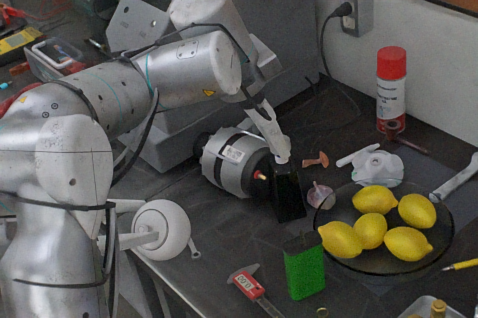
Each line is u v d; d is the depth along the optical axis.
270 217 1.404
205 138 1.490
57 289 0.672
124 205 1.161
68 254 0.679
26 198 0.677
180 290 1.282
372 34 1.589
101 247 1.059
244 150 1.385
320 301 1.219
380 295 1.209
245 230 1.384
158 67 1.023
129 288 2.234
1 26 2.256
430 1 1.365
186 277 1.306
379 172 1.403
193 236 1.390
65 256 0.677
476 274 1.219
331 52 1.742
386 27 1.541
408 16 1.471
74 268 0.681
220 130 1.452
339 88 1.608
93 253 0.707
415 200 1.289
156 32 1.383
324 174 1.487
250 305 1.233
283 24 1.578
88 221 0.695
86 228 0.697
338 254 1.236
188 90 1.020
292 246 1.165
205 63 0.994
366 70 1.669
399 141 1.522
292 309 1.214
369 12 1.538
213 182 1.455
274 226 1.382
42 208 0.678
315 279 1.210
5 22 2.315
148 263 1.348
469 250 1.265
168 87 1.024
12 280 0.673
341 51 1.709
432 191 1.397
